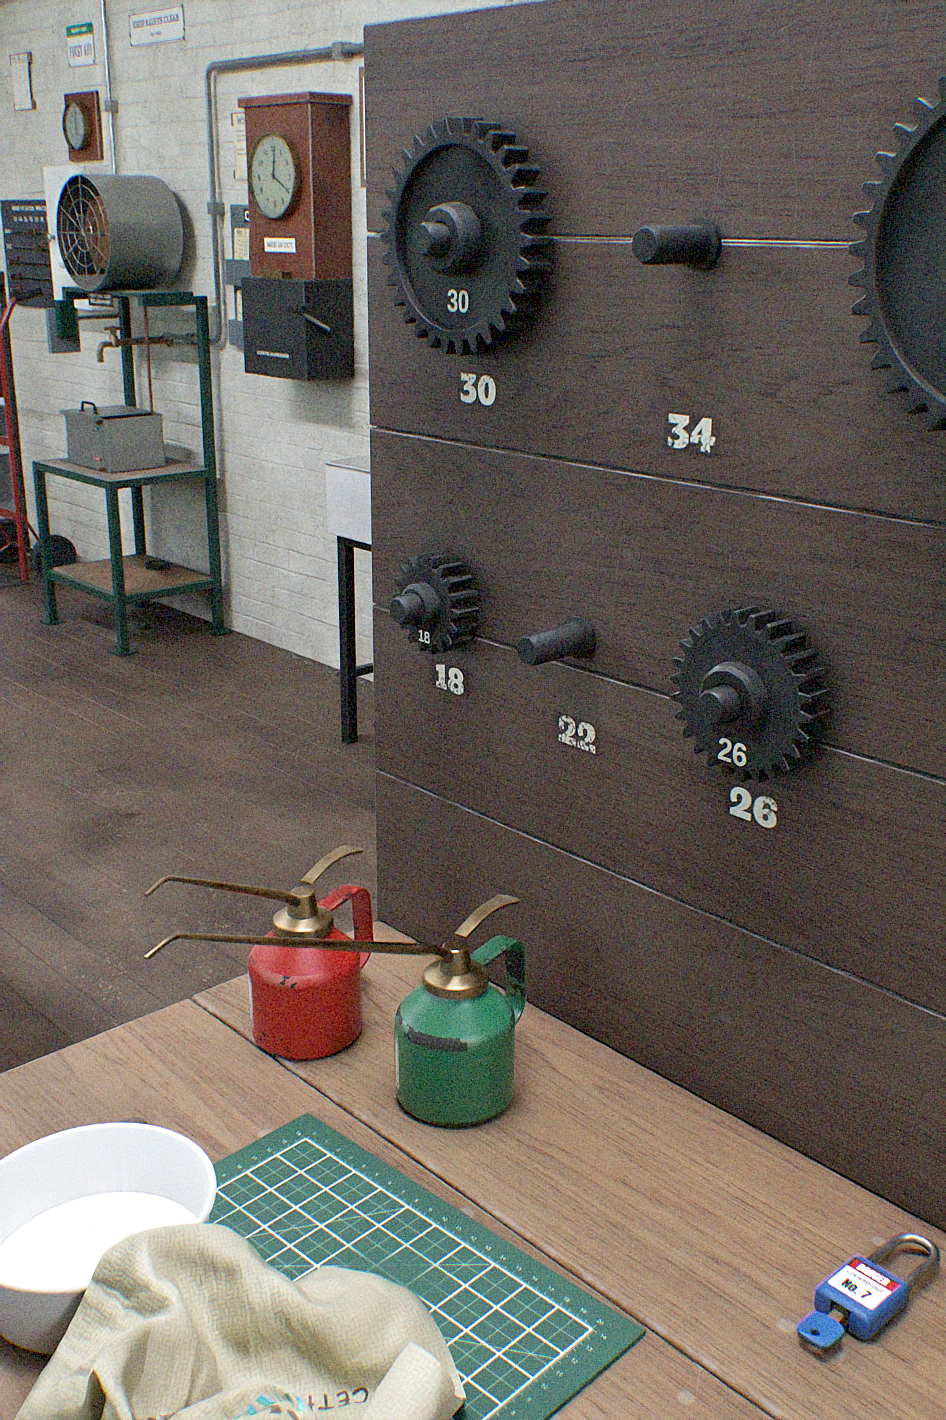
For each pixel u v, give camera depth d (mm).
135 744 4198
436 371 1070
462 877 1181
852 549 836
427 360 1074
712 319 874
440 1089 982
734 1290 845
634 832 1020
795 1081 959
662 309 900
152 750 4152
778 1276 857
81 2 5198
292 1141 974
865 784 865
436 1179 941
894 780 849
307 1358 766
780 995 952
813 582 861
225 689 4691
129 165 5198
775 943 947
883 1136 913
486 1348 797
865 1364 791
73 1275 840
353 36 4163
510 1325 813
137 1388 696
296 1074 1060
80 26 5231
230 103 4669
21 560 5977
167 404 5361
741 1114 1003
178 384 5274
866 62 764
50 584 5379
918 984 868
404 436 1113
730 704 867
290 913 1068
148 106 5024
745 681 868
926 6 733
